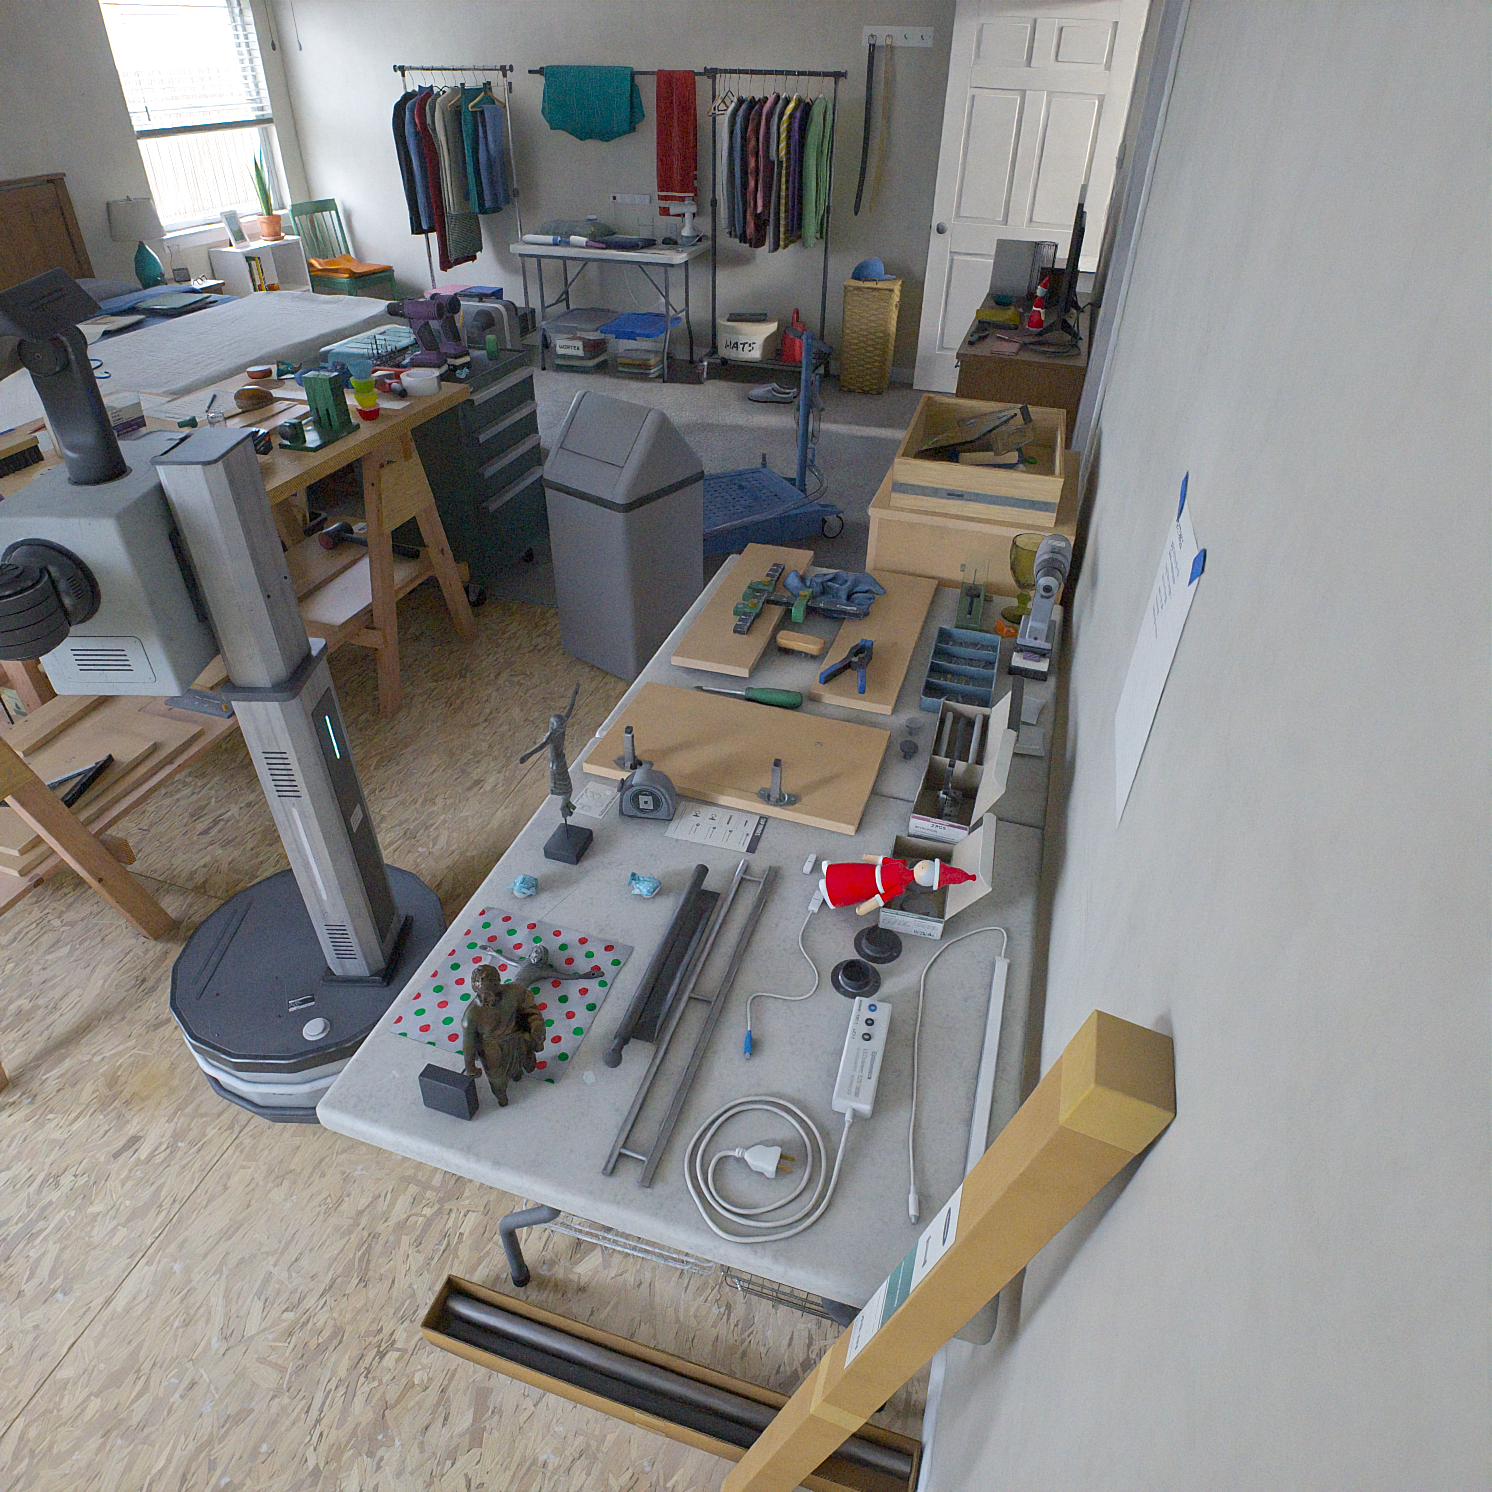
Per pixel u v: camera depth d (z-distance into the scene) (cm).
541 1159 100.3
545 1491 135.3
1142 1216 55.3
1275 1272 35.4
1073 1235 73.1
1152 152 204.3
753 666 175.6
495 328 437.3
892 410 549.0
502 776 270.4
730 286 596.1
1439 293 38.0
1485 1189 23.7
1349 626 41.7
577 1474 137.2
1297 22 76.3
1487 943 26.1
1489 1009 25.4
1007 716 153.7
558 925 127.1
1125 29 451.9
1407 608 35.9
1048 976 122.2
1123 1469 47.7
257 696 138.8
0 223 448.0
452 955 122.5
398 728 288.2
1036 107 480.9
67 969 210.9
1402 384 40.5
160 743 224.2
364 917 169.9
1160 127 201.1
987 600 203.4
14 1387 142.9
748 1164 100.3
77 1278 157.0
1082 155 487.9
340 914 167.0
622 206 587.3
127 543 118.0
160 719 232.1
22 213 457.1
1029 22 461.4
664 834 142.1
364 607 279.9
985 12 463.2
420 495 281.9
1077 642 178.7
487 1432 141.3
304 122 614.6
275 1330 151.9
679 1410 141.4
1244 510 65.8
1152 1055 55.8
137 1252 161.1
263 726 142.4
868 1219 95.7
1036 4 455.7
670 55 531.0
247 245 583.0
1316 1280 31.9
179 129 535.0
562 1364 146.4
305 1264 160.8
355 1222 167.0
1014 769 156.4
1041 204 506.2
